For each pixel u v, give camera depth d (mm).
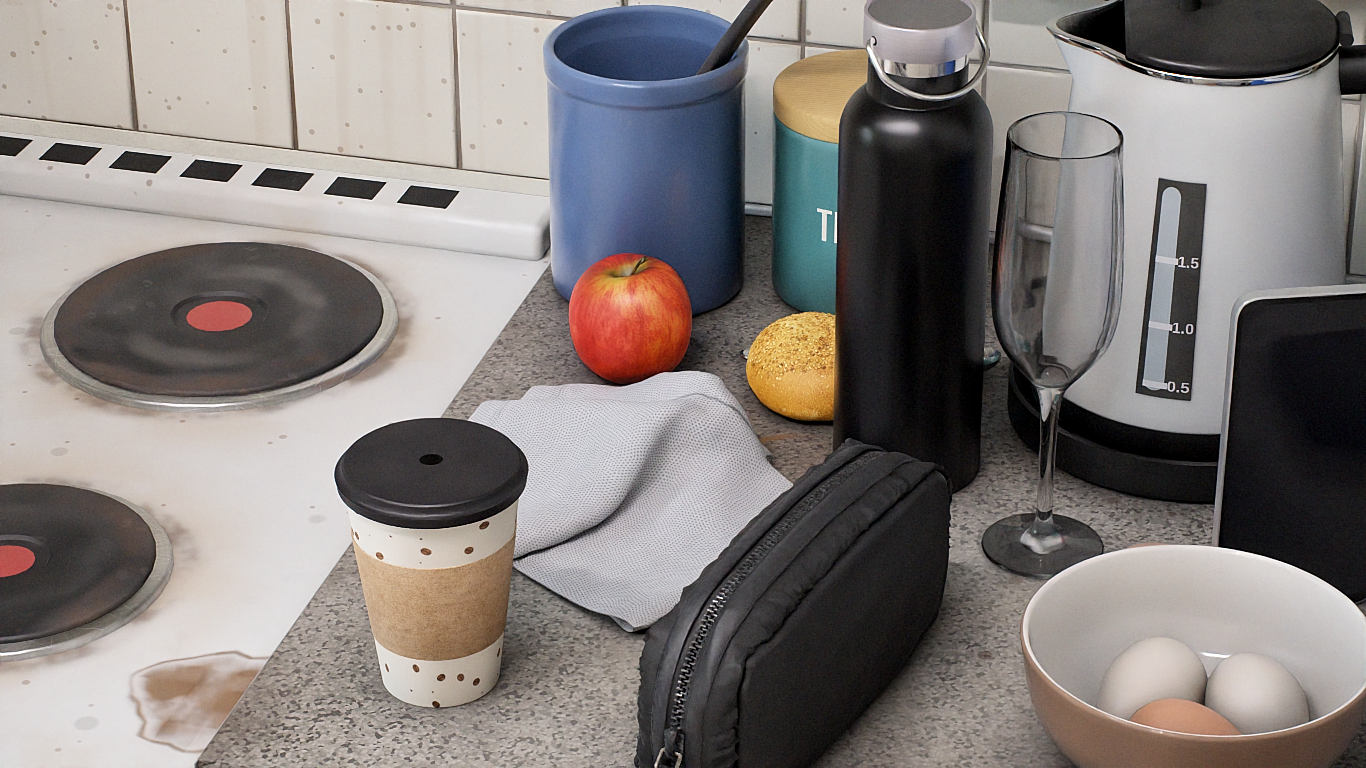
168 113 2009
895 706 1486
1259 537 1532
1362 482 1525
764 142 1907
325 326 1828
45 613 1575
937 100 1550
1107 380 1640
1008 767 1445
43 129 2039
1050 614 1450
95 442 1734
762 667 1376
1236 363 1487
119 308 1848
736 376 1755
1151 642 1441
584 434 1651
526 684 1503
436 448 1465
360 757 1454
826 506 1439
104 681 1539
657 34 1834
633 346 1717
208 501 1681
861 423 1631
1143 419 1637
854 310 1607
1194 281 1602
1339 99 1610
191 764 1481
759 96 1895
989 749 1457
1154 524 1622
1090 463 1649
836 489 1451
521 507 1622
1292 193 1594
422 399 1772
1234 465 1512
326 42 1956
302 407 1765
